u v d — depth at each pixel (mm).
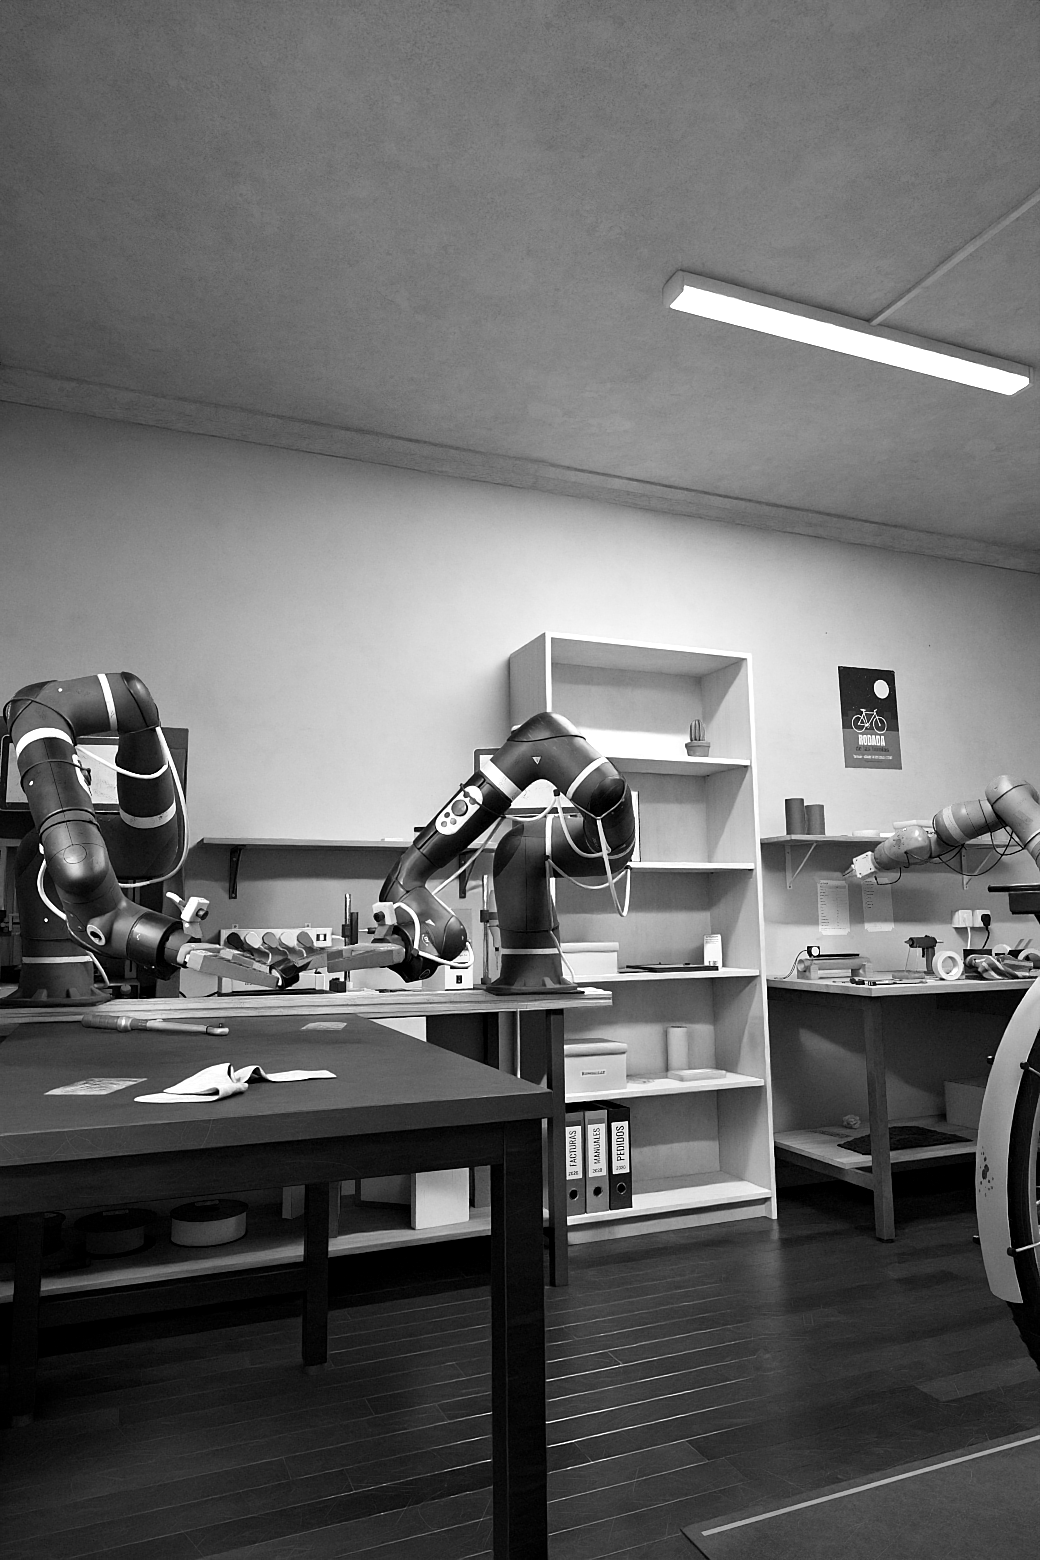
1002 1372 2163
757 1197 3262
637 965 3466
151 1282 2132
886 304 2687
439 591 3454
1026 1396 2054
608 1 1789
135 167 2170
